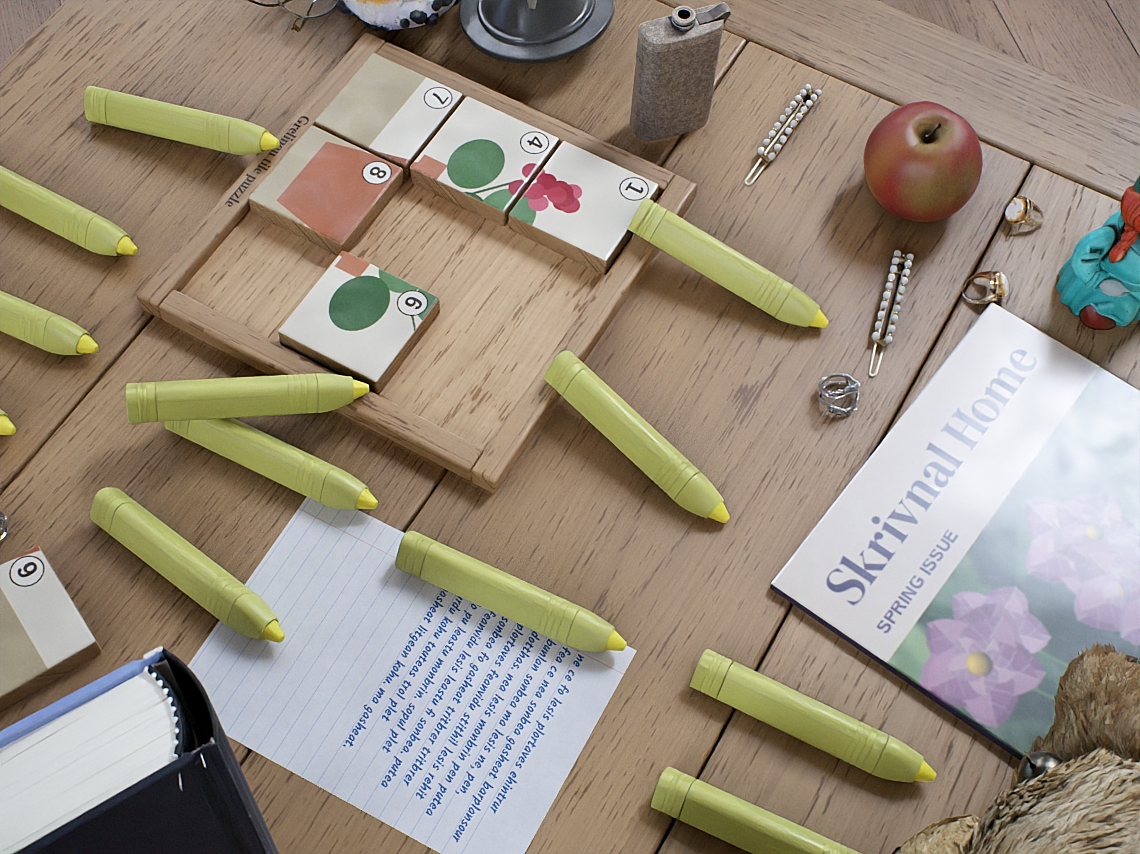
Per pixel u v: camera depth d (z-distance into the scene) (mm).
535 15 909
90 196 875
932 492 793
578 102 920
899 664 747
